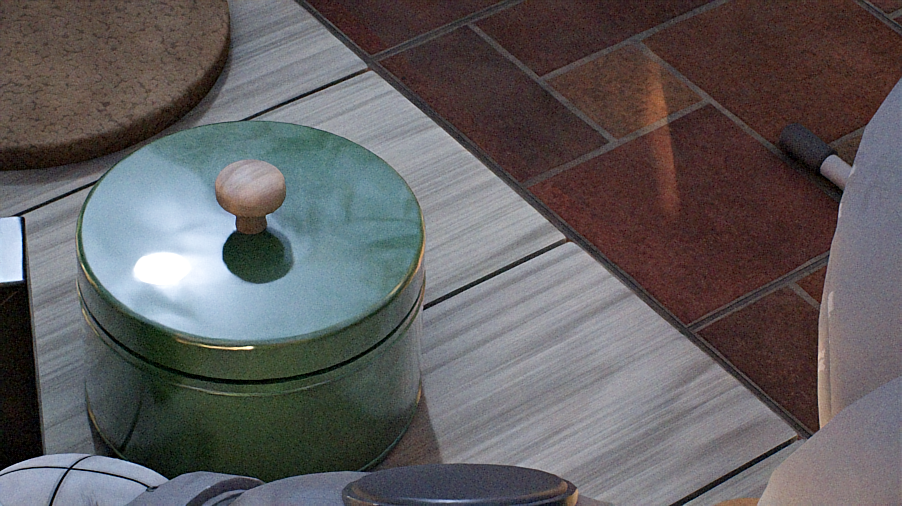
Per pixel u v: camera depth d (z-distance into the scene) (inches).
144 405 38.12
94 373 38.95
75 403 40.40
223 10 47.41
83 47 46.41
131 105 45.22
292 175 39.55
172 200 39.00
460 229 43.87
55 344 41.37
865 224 11.07
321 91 46.55
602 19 99.35
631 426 40.52
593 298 42.71
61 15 47.09
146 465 38.95
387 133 45.71
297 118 45.92
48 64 46.00
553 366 41.46
